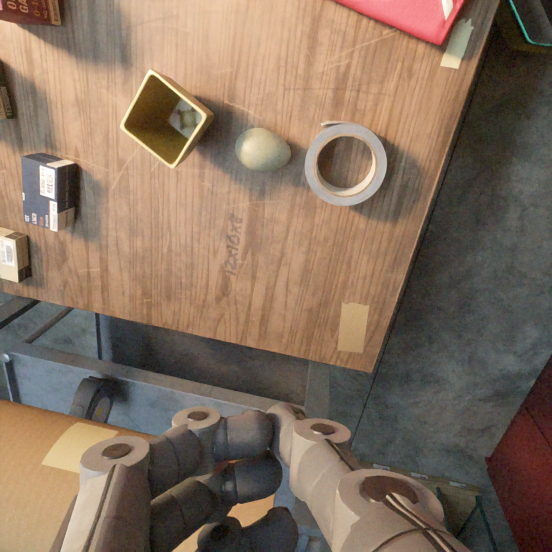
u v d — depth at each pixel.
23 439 0.466
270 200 0.585
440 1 0.424
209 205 0.602
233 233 0.617
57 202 0.587
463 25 0.459
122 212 0.628
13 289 0.729
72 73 0.545
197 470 0.113
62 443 0.468
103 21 0.511
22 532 0.423
